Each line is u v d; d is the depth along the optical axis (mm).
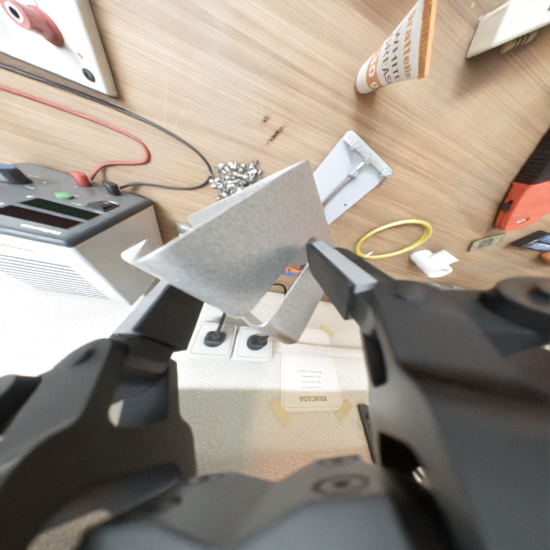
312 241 108
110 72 130
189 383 276
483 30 104
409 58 82
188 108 148
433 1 64
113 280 210
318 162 182
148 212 227
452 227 253
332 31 112
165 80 134
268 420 276
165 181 207
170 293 55
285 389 315
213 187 206
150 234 252
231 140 167
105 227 167
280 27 111
